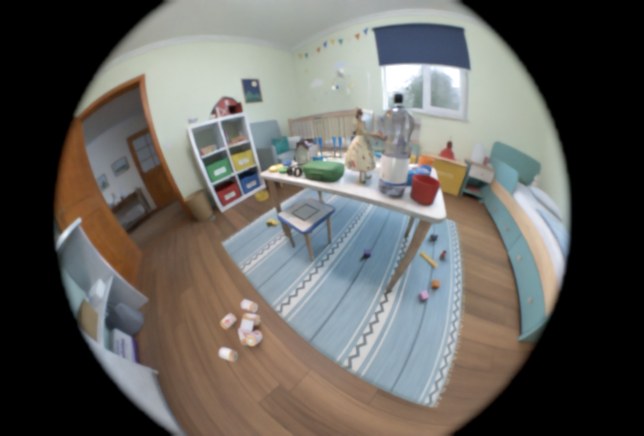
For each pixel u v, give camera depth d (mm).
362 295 614
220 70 1066
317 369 363
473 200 1070
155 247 1108
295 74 1935
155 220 1823
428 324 402
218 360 363
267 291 694
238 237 1114
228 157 1455
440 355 265
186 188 1385
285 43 1355
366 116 1498
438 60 639
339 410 204
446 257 652
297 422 166
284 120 2229
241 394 248
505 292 278
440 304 452
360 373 321
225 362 363
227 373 319
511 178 460
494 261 468
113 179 1163
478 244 630
